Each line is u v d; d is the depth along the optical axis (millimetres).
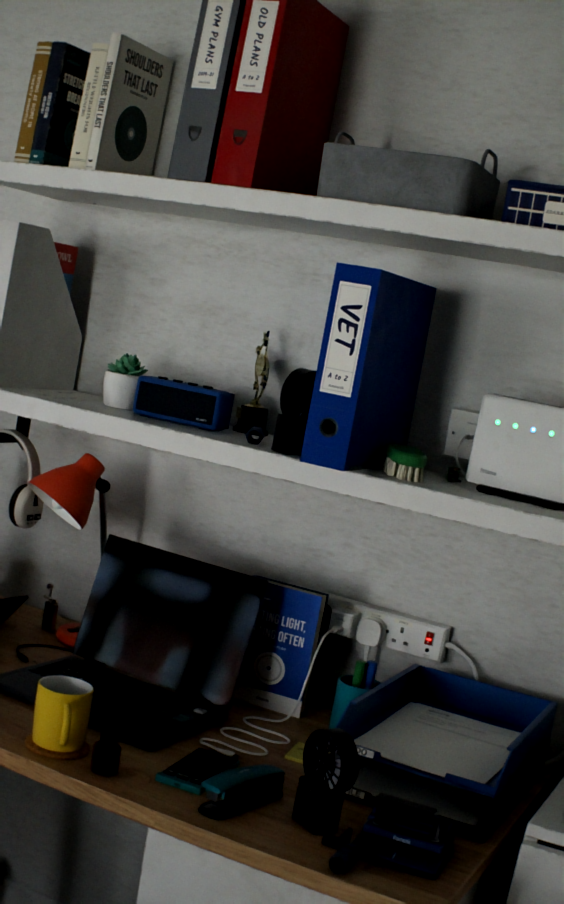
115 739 1618
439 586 2067
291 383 1897
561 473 1824
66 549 2389
